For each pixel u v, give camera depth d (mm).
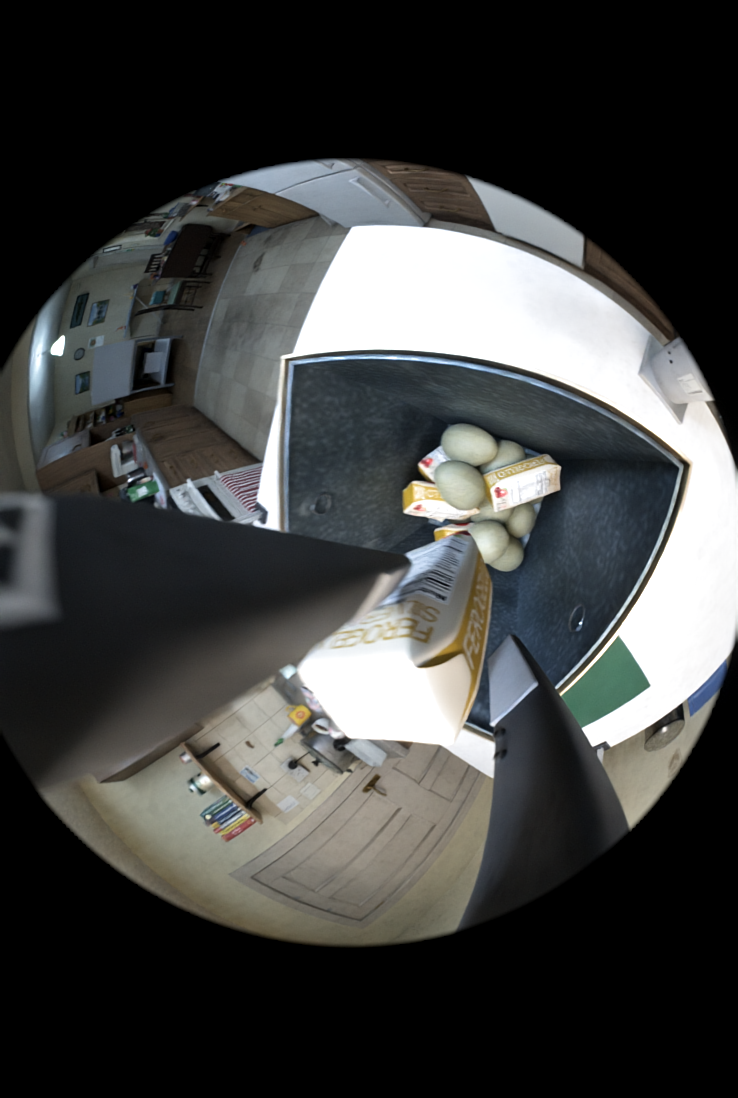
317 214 540
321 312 410
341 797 967
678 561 157
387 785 1095
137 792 509
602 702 322
